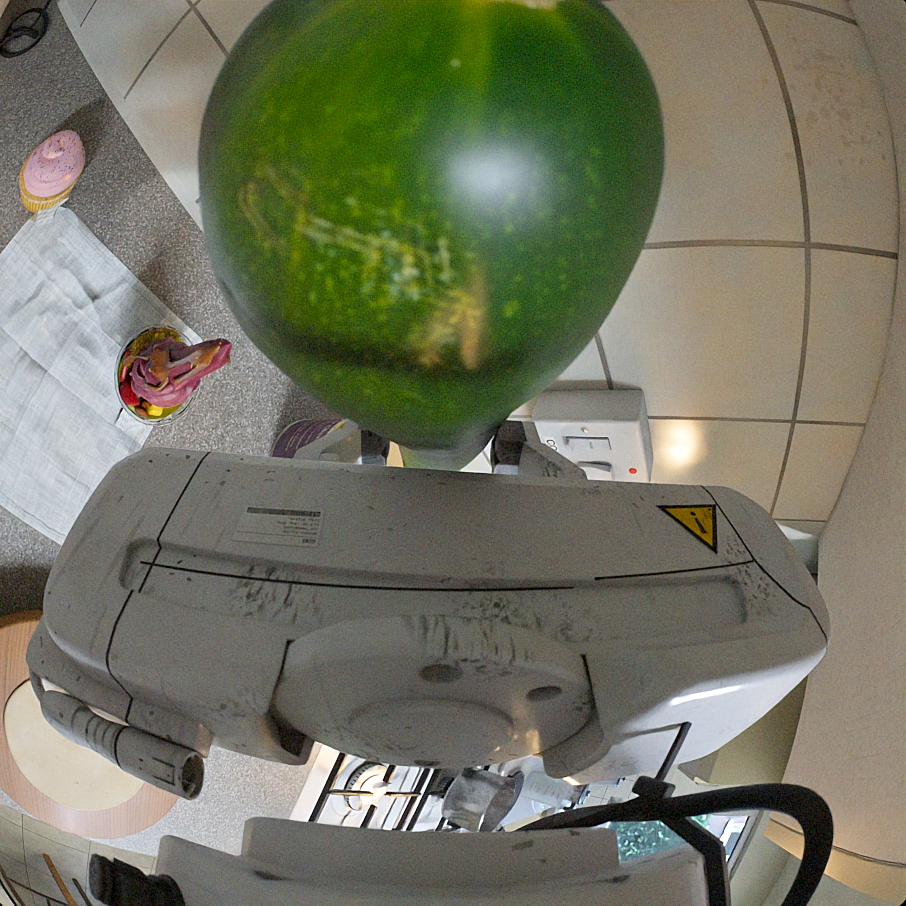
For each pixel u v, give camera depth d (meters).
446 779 0.725
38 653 0.060
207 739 0.065
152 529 0.087
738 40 0.093
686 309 0.242
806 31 0.060
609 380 0.320
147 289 0.286
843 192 0.125
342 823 0.496
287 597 0.081
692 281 0.225
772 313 0.212
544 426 0.340
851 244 0.144
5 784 0.092
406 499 0.106
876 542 0.187
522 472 0.154
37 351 0.208
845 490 0.272
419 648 0.058
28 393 0.205
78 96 0.161
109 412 0.269
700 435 0.324
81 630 0.059
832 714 0.180
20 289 0.184
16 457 0.198
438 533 0.097
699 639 0.072
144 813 0.208
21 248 0.175
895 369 0.161
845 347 0.195
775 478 0.320
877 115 0.070
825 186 0.130
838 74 0.069
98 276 0.244
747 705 0.063
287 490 0.104
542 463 0.143
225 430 0.366
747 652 0.060
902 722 0.079
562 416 0.330
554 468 0.138
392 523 0.099
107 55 0.151
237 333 0.369
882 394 0.187
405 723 0.067
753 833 1.235
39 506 0.216
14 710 0.137
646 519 0.106
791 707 0.618
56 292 0.214
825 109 0.094
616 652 0.070
